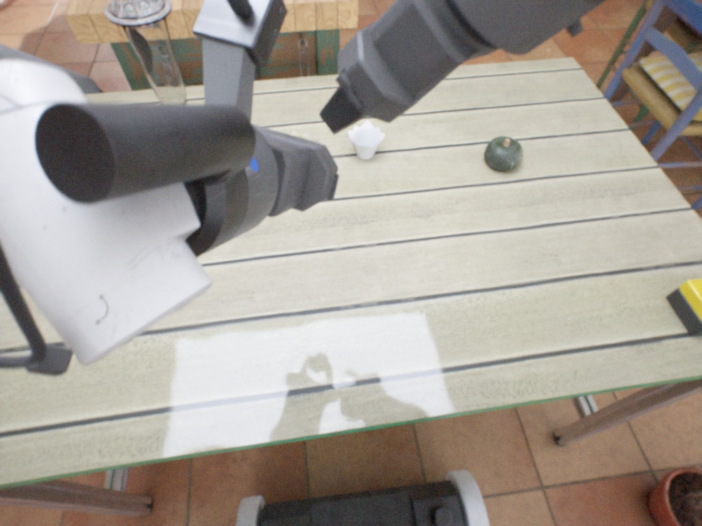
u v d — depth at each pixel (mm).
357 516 986
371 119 911
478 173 825
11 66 166
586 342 632
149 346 622
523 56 2389
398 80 259
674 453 1246
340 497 1012
